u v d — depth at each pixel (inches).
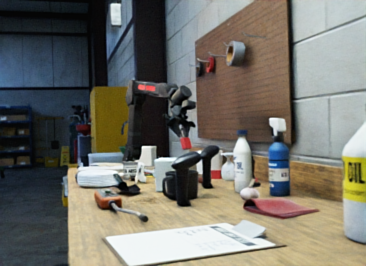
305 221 42.01
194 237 36.60
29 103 547.91
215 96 95.23
